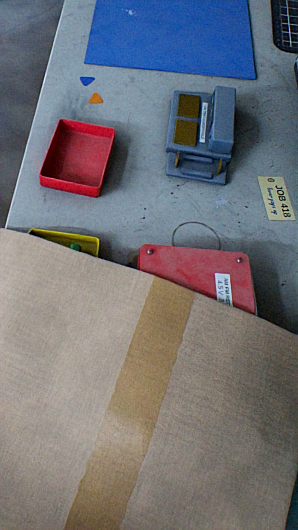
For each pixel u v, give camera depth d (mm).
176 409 486
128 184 707
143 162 731
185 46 883
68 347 545
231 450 468
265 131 765
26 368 540
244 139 756
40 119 785
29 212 680
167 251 600
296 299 602
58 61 867
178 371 508
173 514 460
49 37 2324
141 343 531
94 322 556
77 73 848
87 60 864
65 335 553
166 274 582
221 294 567
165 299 558
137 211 680
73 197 695
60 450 496
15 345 552
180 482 466
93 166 725
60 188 696
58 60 869
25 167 727
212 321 542
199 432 475
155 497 466
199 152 722
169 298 559
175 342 528
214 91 762
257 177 712
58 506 472
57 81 837
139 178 713
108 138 755
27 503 474
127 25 921
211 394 493
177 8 951
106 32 909
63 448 496
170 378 504
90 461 485
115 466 478
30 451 499
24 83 2139
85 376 525
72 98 812
